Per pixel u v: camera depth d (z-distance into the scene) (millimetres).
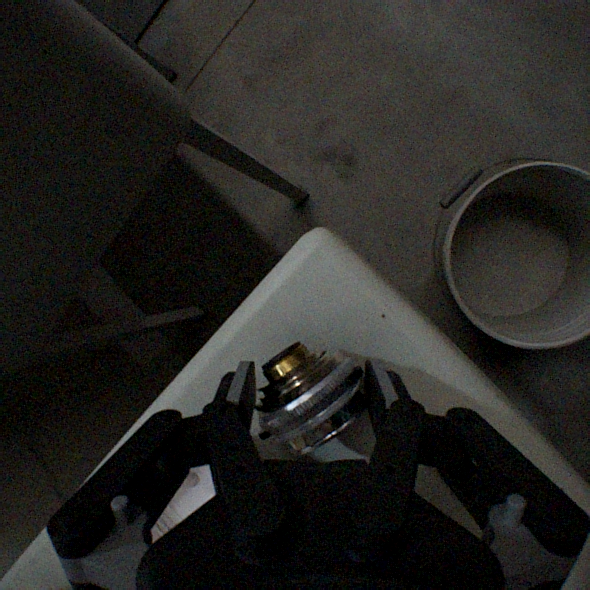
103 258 1142
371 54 843
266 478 95
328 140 899
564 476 172
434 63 805
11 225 311
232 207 994
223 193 997
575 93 724
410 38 812
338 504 93
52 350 586
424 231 860
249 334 210
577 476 177
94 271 1100
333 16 856
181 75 992
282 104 921
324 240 193
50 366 747
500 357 842
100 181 364
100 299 1025
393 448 106
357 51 851
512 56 753
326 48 871
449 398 182
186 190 1028
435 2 784
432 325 192
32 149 270
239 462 101
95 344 685
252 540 76
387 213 879
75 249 417
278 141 936
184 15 968
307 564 77
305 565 77
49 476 582
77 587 86
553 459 174
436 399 184
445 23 785
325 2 857
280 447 213
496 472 100
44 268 395
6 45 194
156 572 75
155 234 1075
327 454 205
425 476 190
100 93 282
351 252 195
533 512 85
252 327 209
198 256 1042
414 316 188
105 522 91
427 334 185
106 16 880
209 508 93
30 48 208
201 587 72
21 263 358
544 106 748
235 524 78
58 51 227
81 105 276
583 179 536
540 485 92
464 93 795
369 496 85
